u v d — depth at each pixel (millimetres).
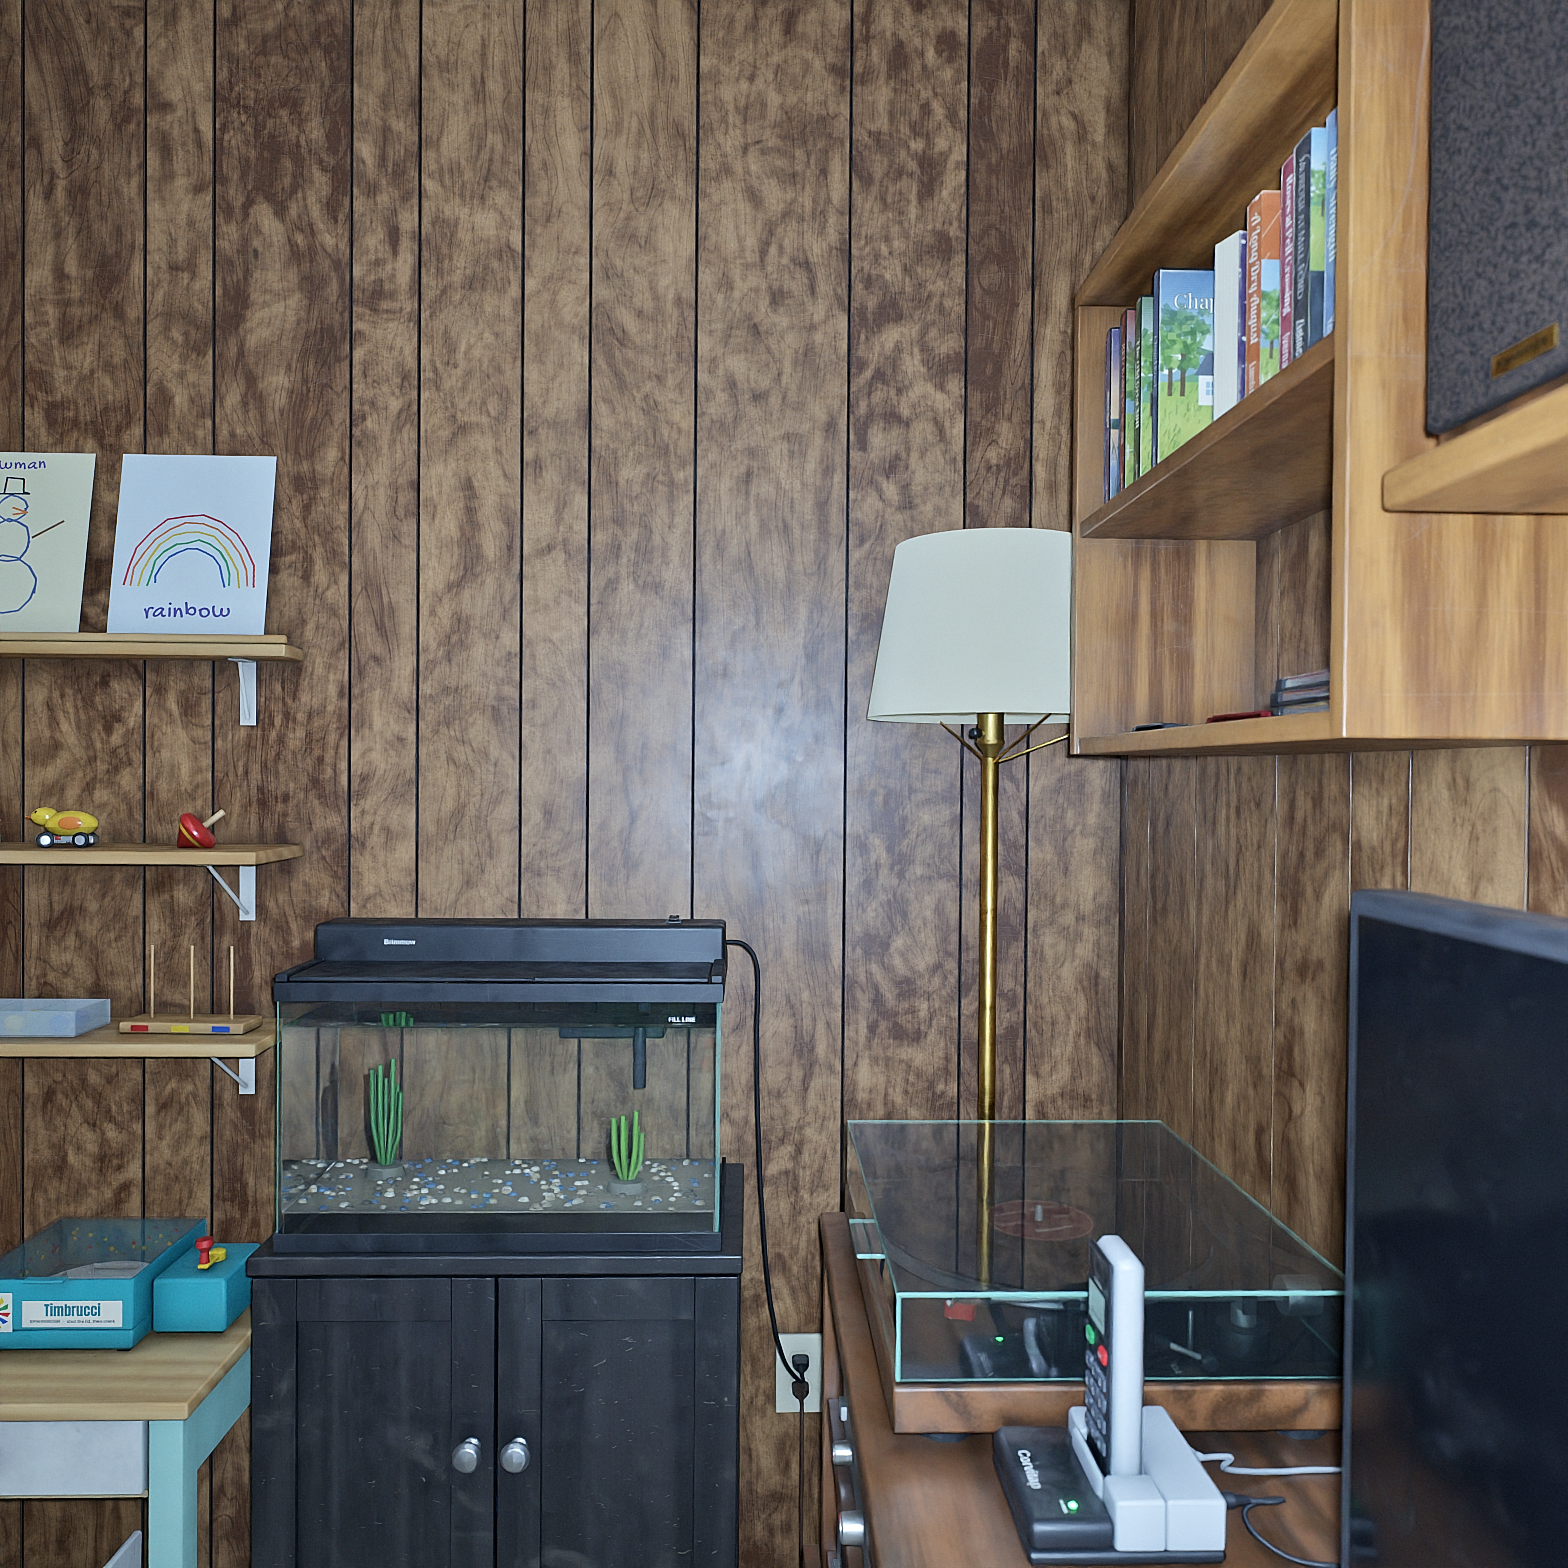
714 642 1728
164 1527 1366
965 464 1737
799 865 1736
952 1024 1745
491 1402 1370
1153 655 1283
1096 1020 1752
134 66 1694
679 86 1717
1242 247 977
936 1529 751
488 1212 1385
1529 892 831
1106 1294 748
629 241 1717
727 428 1725
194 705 1707
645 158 1717
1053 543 1417
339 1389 1373
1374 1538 525
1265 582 1261
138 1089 1712
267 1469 1364
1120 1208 1117
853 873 1738
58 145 1692
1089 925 1749
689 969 1440
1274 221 910
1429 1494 483
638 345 1720
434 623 1716
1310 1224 1149
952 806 1741
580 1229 1388
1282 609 1220
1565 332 505
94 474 1699
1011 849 1745
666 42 1715
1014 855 1745
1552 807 808
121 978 1709
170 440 1702
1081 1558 712
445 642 1717
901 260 1729
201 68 1696
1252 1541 742
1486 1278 447
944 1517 764
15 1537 1714
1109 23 1734
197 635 1631
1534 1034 421
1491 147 556
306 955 1716
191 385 1702
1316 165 822
